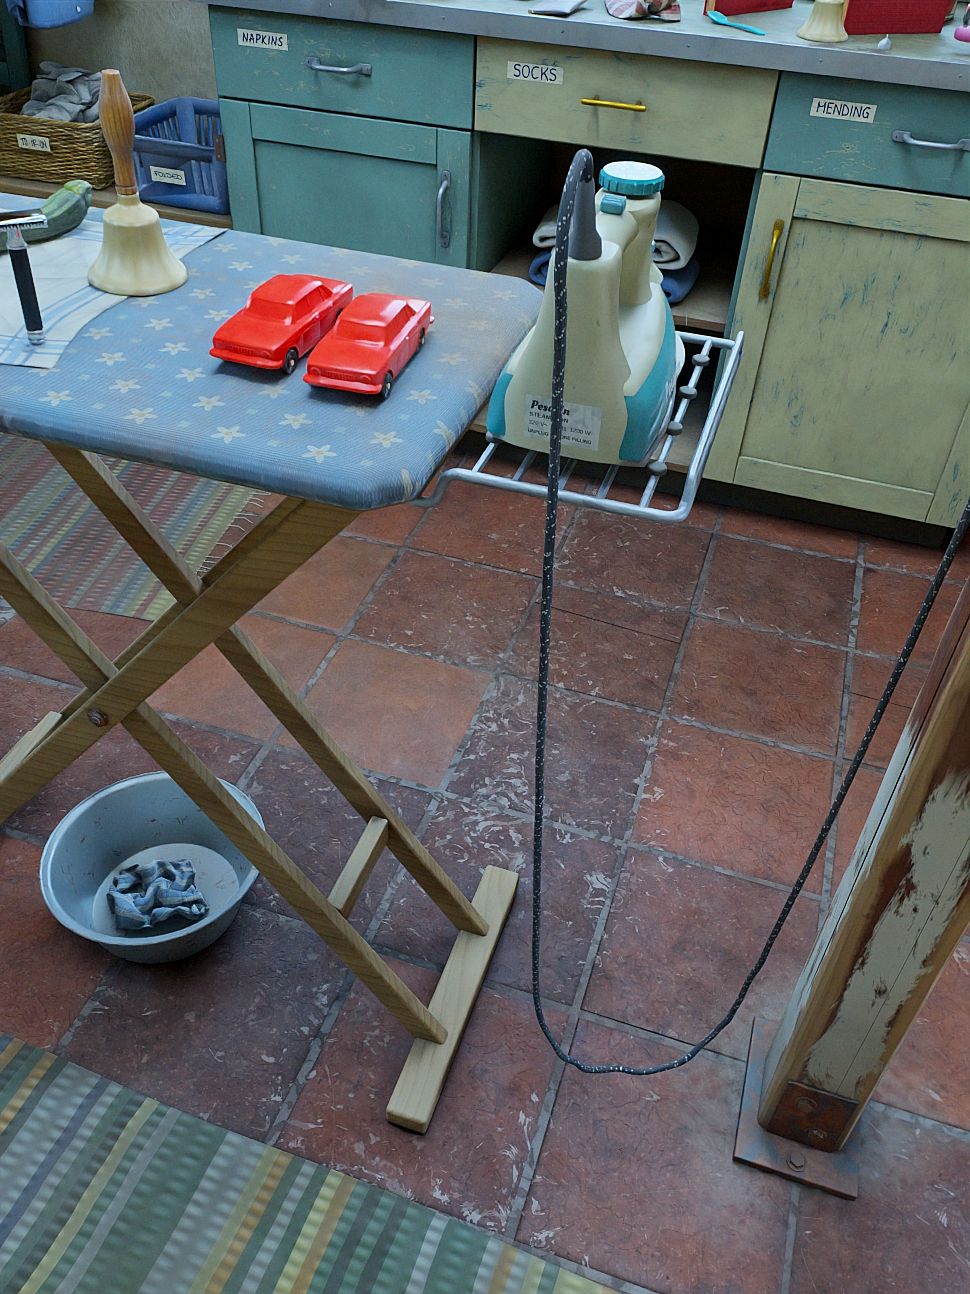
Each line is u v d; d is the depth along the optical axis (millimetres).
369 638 1927
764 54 1688
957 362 1913
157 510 2206
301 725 1264
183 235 990
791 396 2049
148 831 1531
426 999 1380
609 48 1753
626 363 668
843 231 1840
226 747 1707
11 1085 1267
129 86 2690
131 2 2559
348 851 1558
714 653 1933
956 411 1967
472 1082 1297
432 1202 1189
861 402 2013
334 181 2076
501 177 2128
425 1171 1214
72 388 759
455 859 1555
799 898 1526
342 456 702
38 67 2737
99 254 892
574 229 608
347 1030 1342
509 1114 1268
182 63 2611
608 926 1477
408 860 1362
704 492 2312
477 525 2218
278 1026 1343
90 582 2013
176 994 1371
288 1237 1151
